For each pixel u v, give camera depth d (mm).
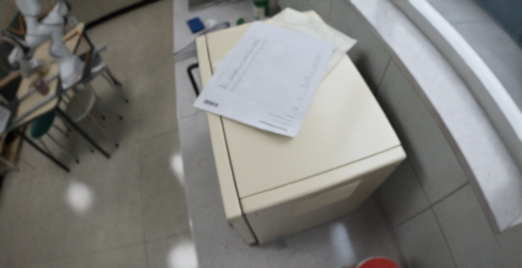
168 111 2040
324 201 442
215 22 1202
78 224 1570
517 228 243
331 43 534
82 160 1855
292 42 541
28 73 1232
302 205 418
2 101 1850
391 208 637
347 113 439
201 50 554
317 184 377
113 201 1660
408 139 503
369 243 653
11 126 1143
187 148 848
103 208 1633
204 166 810
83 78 1227
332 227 687
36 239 1497
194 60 1071
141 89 2203
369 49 565
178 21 1251
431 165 439
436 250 453
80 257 1443
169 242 1504
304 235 682
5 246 1445
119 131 1977
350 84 473
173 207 1624
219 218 722
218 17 1233
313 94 460
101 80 2339
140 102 2121
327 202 461
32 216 1599
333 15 693
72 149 1921
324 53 518
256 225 448
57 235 1522
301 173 388
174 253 1467
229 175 396
